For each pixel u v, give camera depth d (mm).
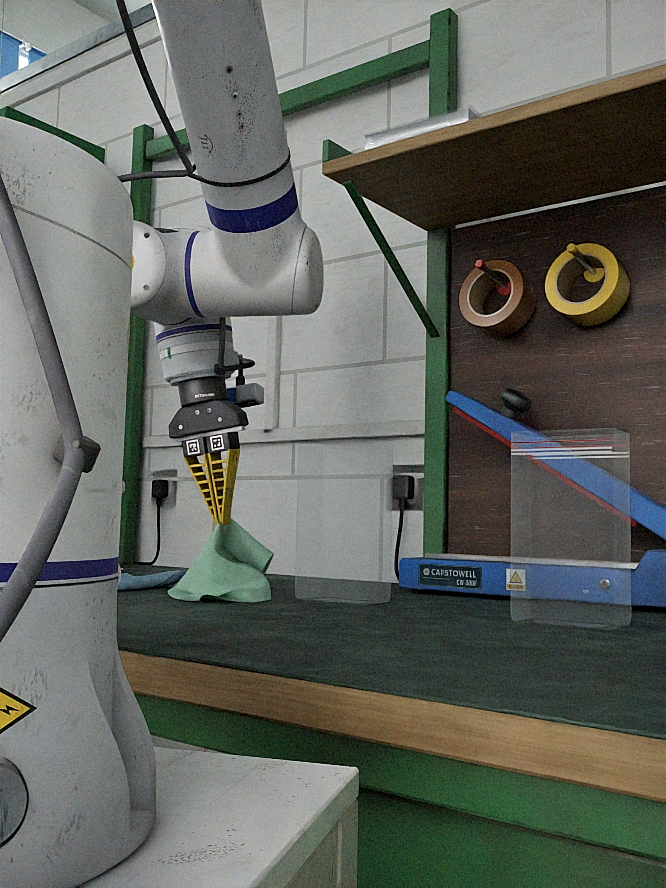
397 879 569
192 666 621
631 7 1307
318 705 550
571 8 1366
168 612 920
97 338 354
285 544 1615
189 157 1875
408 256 1509
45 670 322
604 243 1259
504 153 1126
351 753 574
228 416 1109
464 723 489
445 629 829
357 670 588
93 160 357
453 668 605
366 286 1557
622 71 1306
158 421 1857
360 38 1619
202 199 1838
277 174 884
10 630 313
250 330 1719
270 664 604
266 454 1664
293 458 1622
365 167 1180
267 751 616
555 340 1291
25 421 322
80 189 347
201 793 419
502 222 1362
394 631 804
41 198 332
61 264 337
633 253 1232
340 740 580
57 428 333
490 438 1340
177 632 761
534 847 516
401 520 1449
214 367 1103
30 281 315
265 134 851
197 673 616
